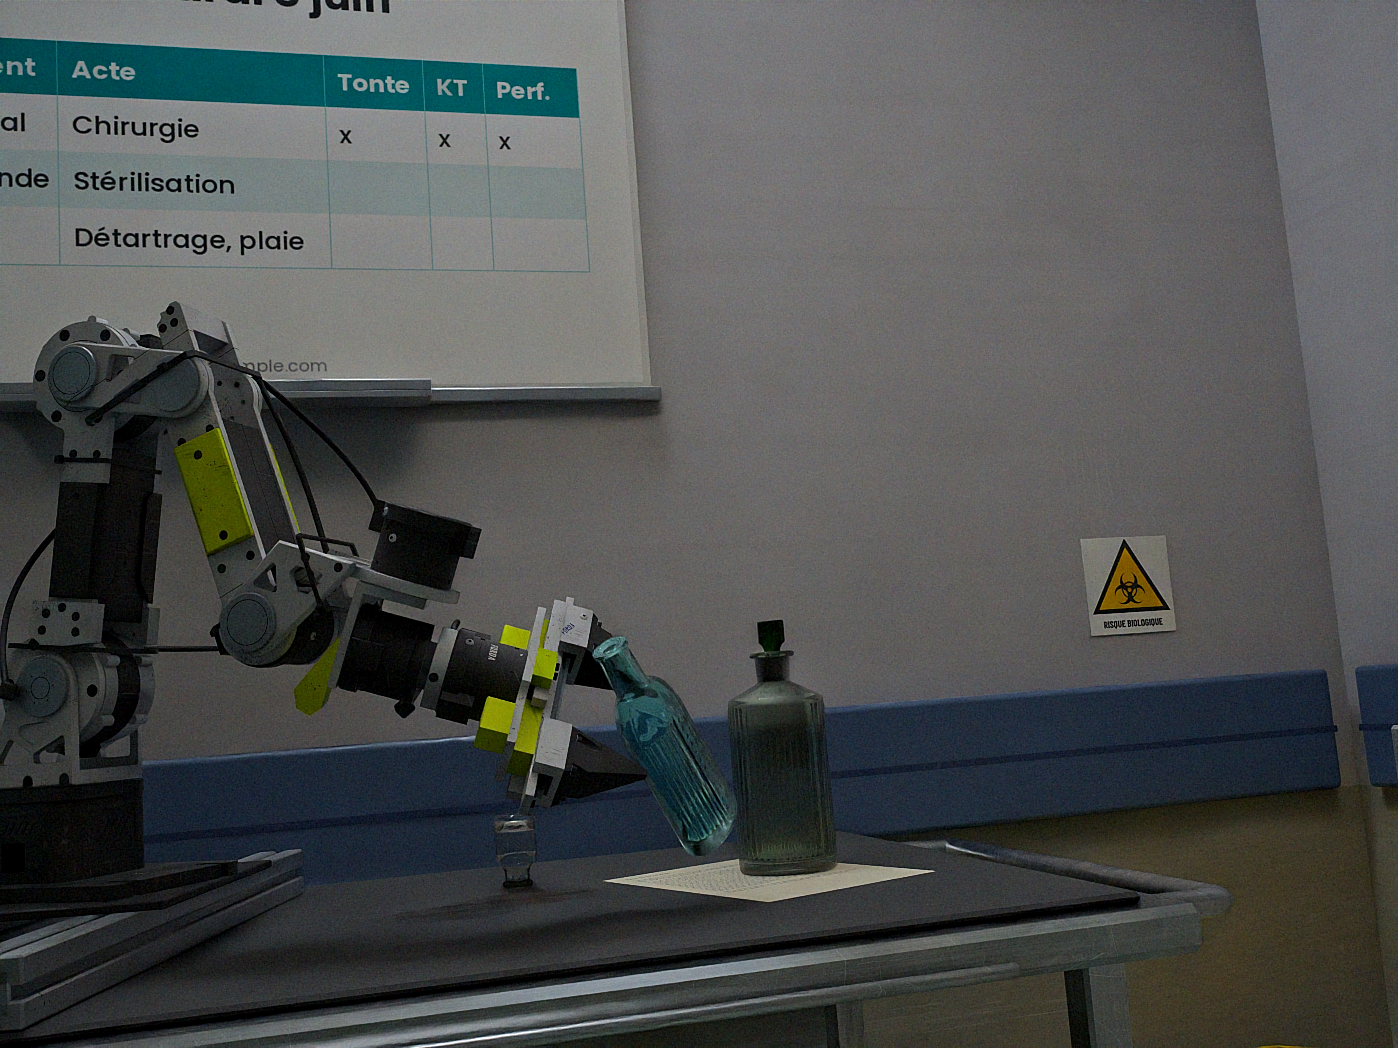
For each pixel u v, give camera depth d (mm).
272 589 951
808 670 1570
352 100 1510
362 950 917
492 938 927
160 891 942
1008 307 1706
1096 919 886
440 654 939
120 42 1452
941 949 852
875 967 839
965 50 1742
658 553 1543
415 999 783
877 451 1632
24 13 1430
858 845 1311
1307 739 1708
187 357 975
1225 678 1691
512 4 1576
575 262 1552
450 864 1414
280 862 1195
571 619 1018
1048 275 1728
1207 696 1678
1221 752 1673
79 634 976
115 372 1000
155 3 1468
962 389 1673
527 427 1523
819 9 1695
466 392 1495
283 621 939
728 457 1581
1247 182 1830
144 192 1437
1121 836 1645
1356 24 1699
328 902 1182
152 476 1046
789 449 1602
